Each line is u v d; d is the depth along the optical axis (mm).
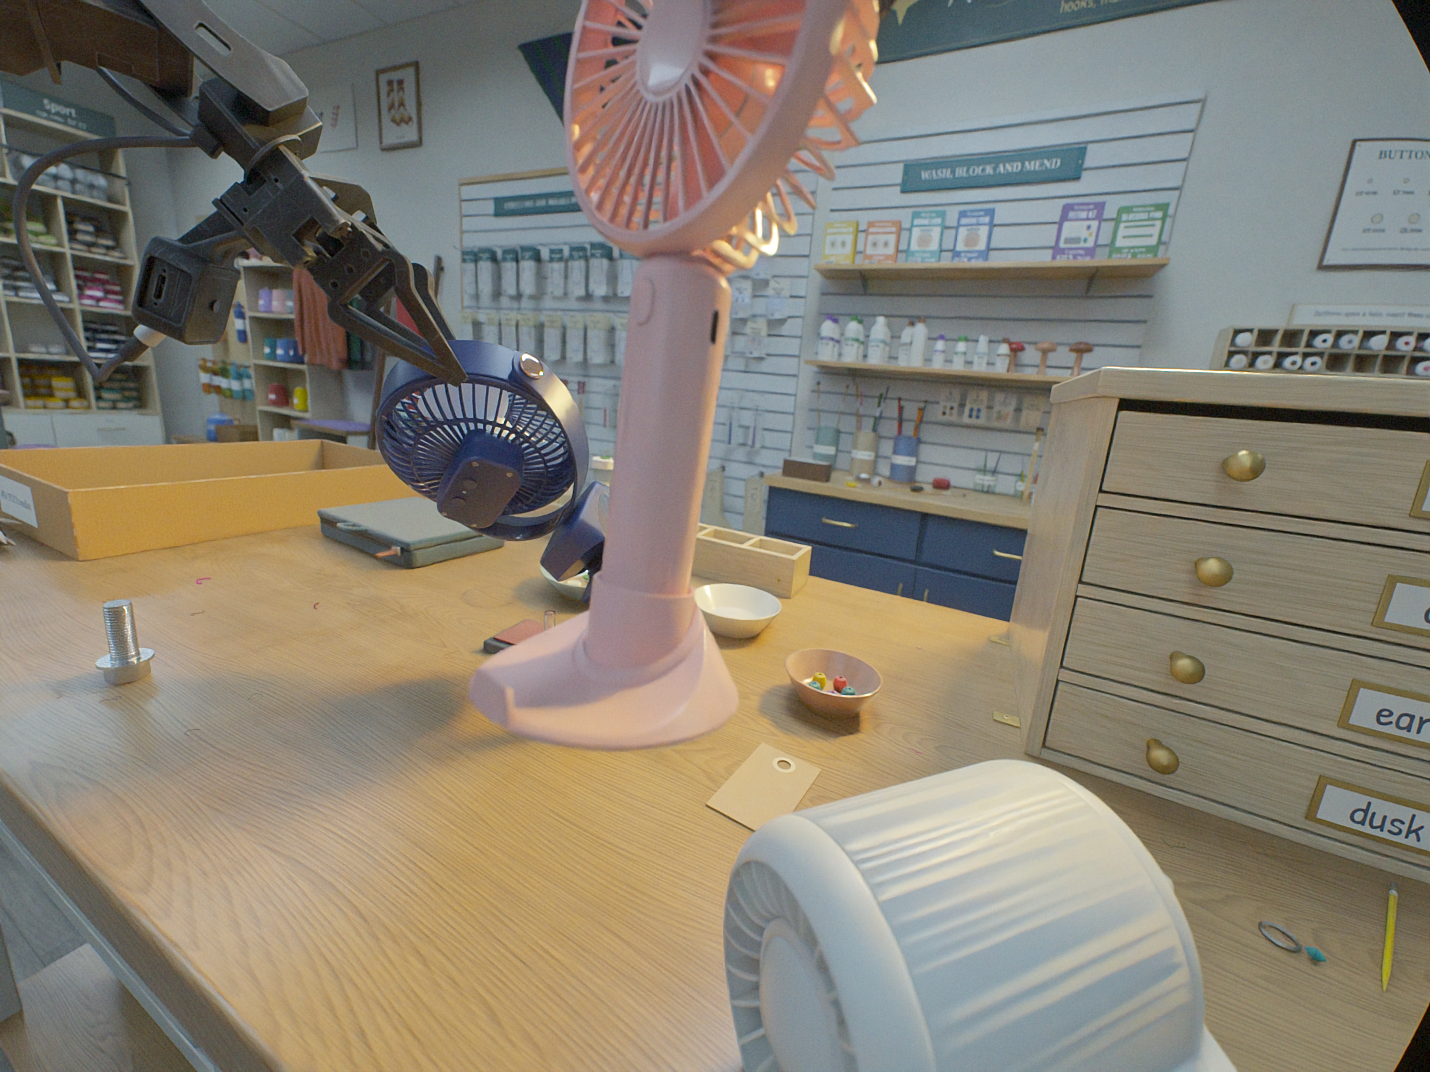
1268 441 363
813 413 2556
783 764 418
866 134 2267
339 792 352
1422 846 357
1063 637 432
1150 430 388
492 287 3252
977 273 2073
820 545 2159
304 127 341
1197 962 191
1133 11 1870
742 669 555
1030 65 2020
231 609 582
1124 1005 173
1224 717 395
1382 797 363
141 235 4675
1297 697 376
